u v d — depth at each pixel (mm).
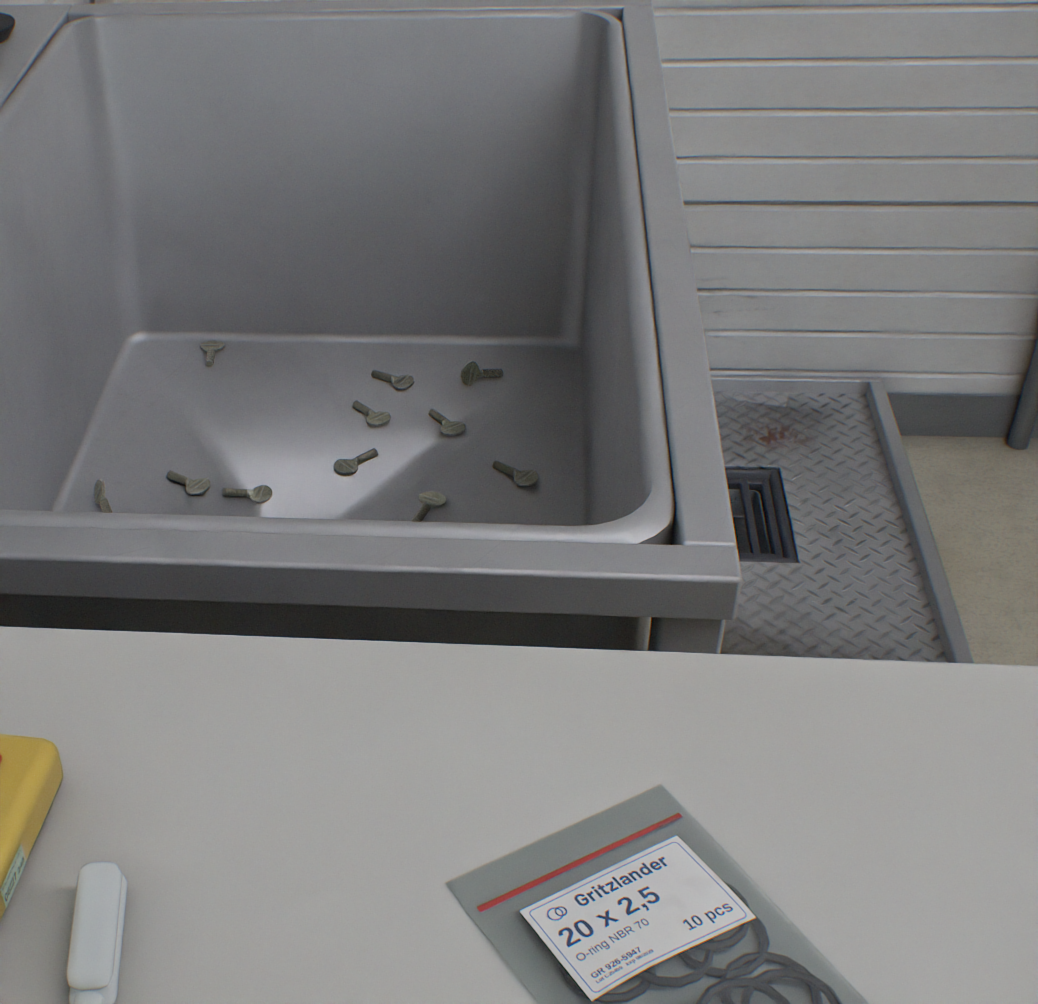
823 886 386
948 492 1996
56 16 1010
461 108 1015
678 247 706
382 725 440
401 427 1046
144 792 424
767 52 1784
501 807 413
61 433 999
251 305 1134
